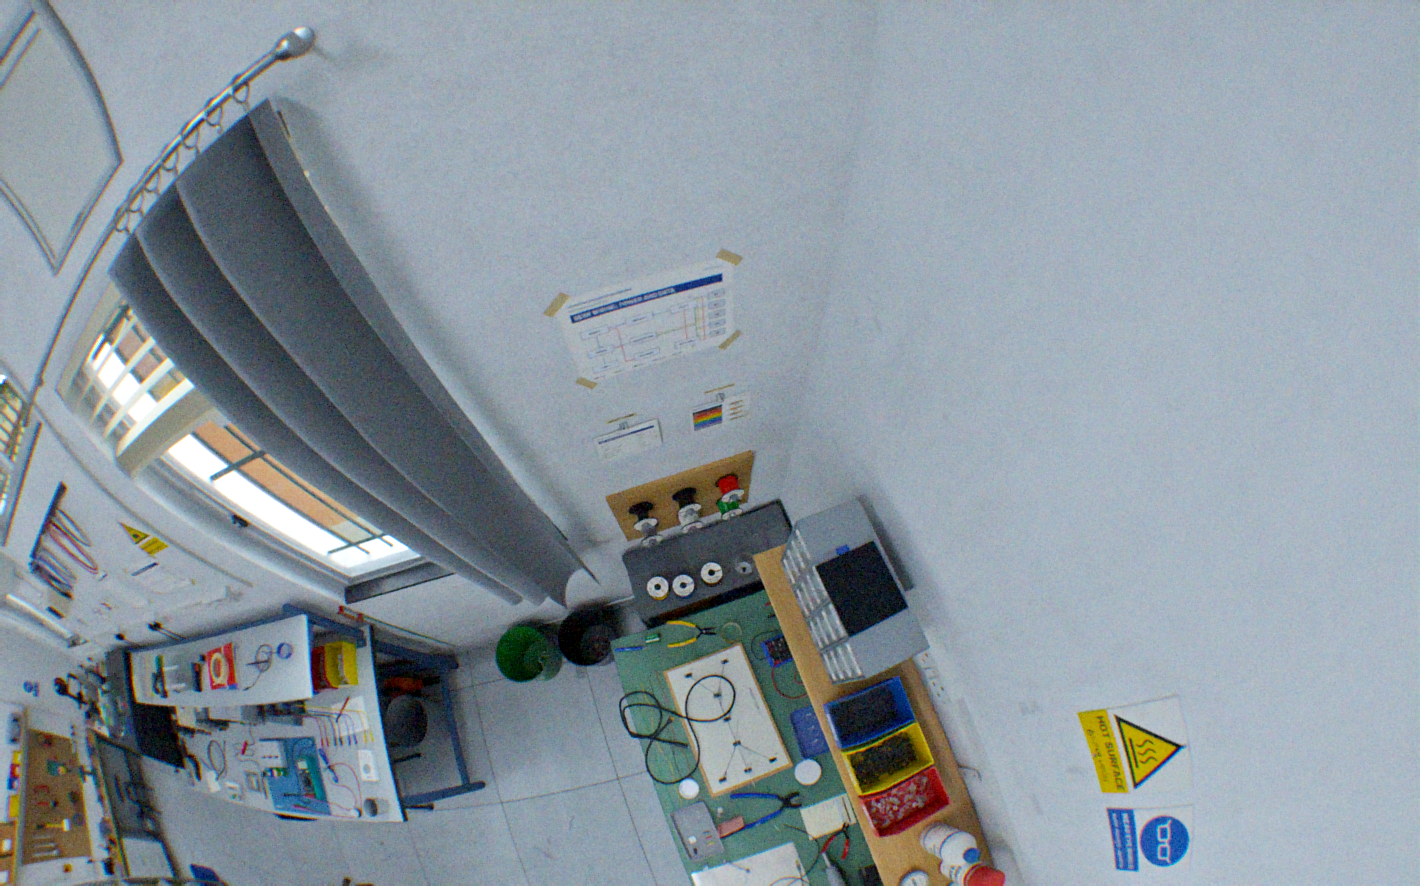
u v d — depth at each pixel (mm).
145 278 226
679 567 1566
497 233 550
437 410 702
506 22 334
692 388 982
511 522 1022
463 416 725
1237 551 217
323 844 1445
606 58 408
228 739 1107
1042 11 217
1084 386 383
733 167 583
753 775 1193
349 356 496
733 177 597
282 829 1417
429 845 1573
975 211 447
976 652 694
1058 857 451
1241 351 190
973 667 711
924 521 778
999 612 614
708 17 394
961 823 736
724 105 500
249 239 301
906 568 889
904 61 429
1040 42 247
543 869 1565
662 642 1422
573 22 360
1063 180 316
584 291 684
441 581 1367
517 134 451
